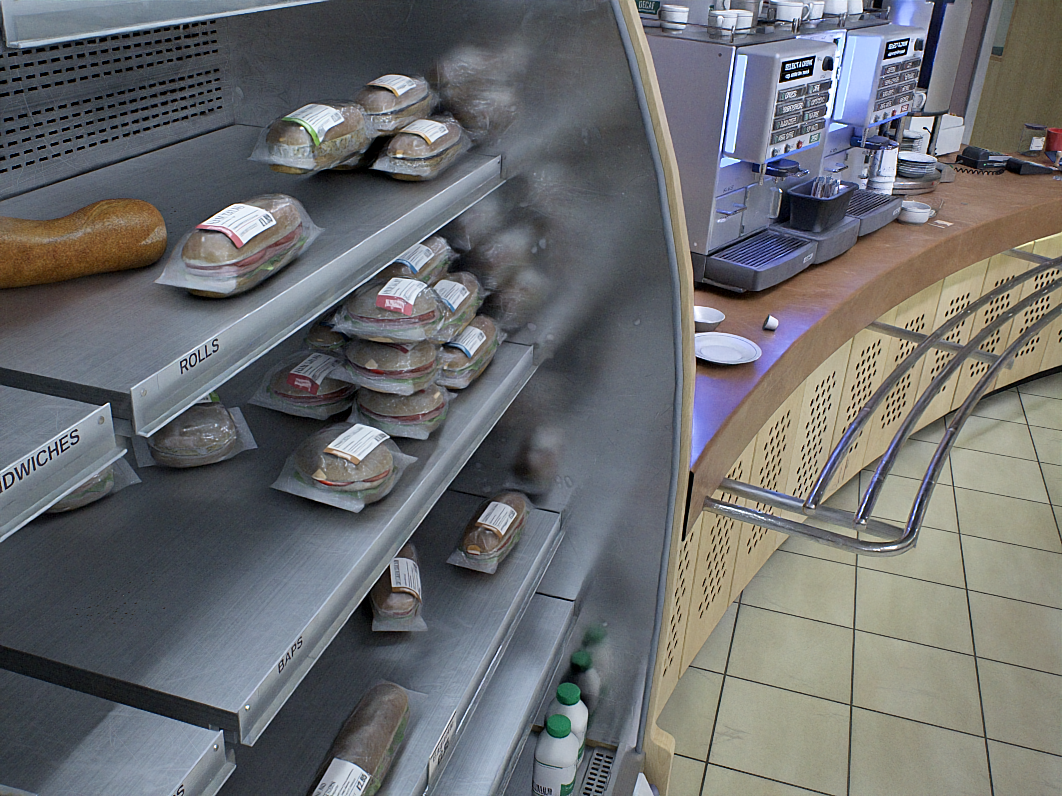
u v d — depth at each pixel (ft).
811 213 8.359
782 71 7.012
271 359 4.873
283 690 3.029
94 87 4.168
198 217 3.723
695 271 7.830
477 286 4.970
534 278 5.024
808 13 8.128
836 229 8.567
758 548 8.656
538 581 5.154
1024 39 18.197
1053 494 11.051
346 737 3.770
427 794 3.905
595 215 4.798
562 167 4.751
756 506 8.284
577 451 5.356
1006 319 8.741
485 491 5.639
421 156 4.270
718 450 5.838
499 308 5.150
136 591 3.249
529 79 4.629
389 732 3.852
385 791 3.780
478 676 4.414
